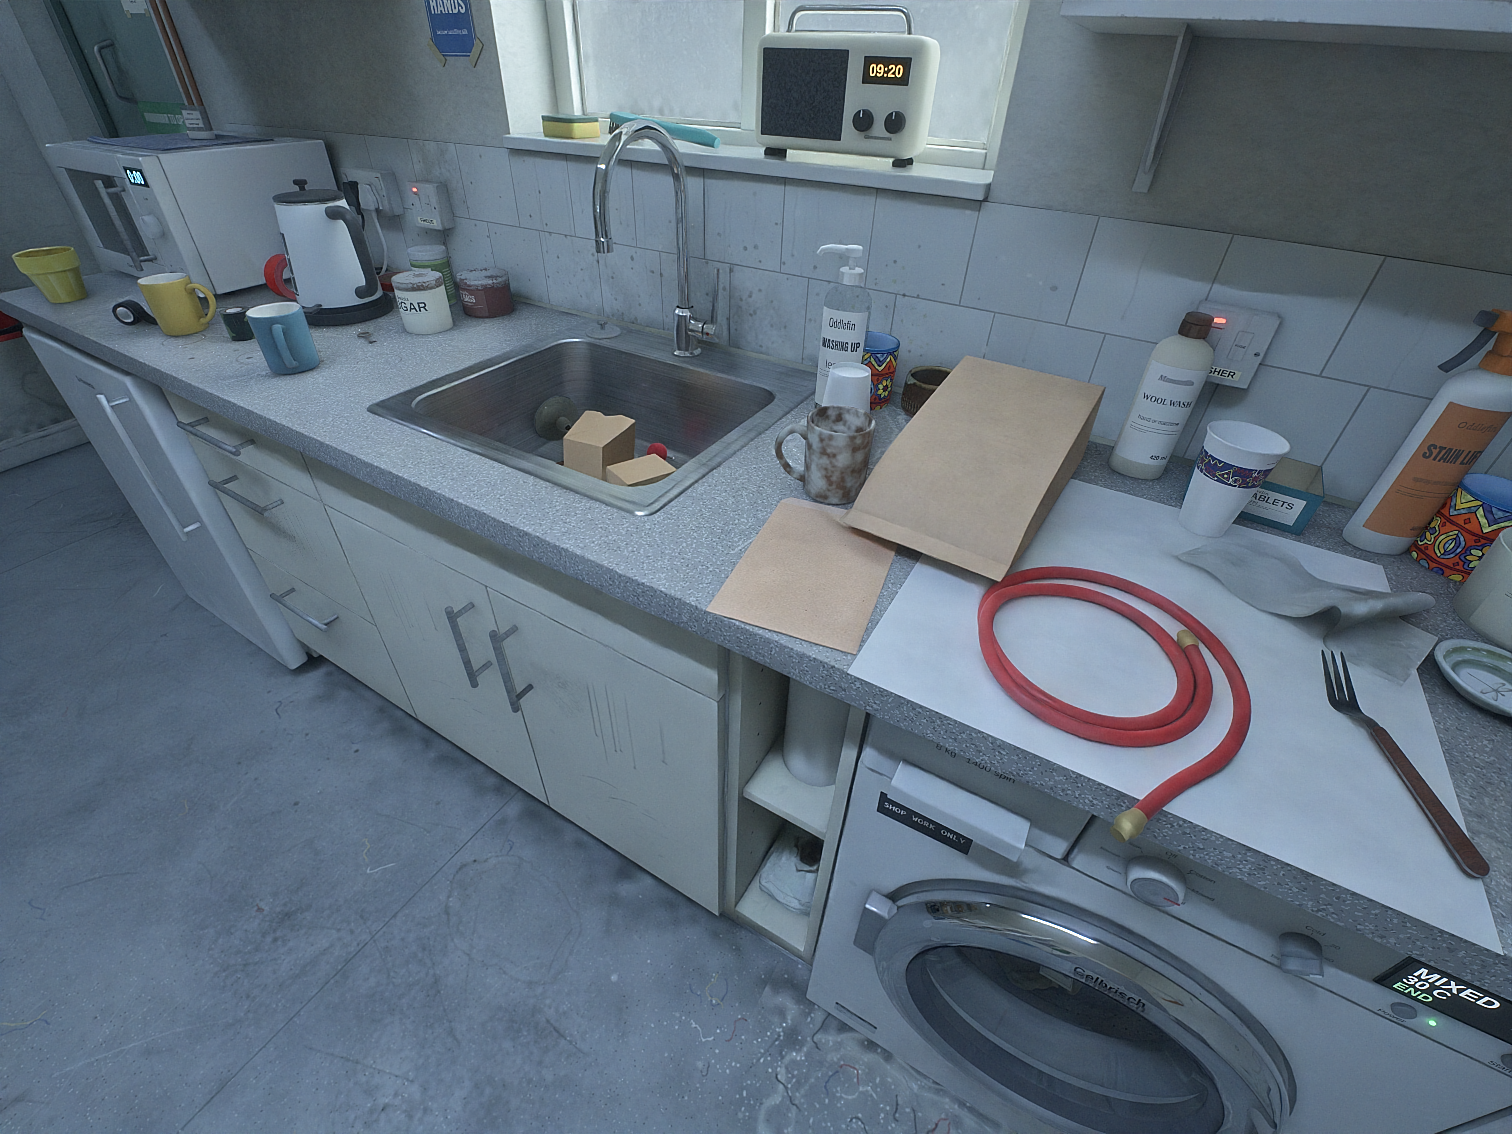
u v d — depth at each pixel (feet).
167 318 3.806
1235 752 1.628
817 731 2.768
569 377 4.065
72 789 4.672
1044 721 1.723
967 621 2.041
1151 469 2.762
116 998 3.633
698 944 4.009
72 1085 3.299
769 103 3.127
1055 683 1.843
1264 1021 1.949
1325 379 2.520
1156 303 2.686
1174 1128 2.334
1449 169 2.077
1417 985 1.582
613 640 2.697
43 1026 3.500
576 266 4.182
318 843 4.434
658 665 2.616
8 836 4.362
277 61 4.658
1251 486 2.283
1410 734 1.723
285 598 4.887
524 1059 3.504
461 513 2.544
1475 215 2.099
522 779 4.183
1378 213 2.221
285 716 5.277
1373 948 1.603
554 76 4.056
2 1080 3.293
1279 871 1.459
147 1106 3.252
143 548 6.985
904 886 2.635
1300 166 2.265
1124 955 2.007
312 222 3.788
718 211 3.485
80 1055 3.406
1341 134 2.170
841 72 2.922
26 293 4.547
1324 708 1.791
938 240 2.999
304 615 4.403
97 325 4.020
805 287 3.456
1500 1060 1.573
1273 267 2.429
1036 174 2.692
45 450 8.480
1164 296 2.659
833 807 2.613
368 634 4.293
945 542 2.221
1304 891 1.451
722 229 3.527
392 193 4.628
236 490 4.209
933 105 3.190
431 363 3.617
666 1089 3.420
